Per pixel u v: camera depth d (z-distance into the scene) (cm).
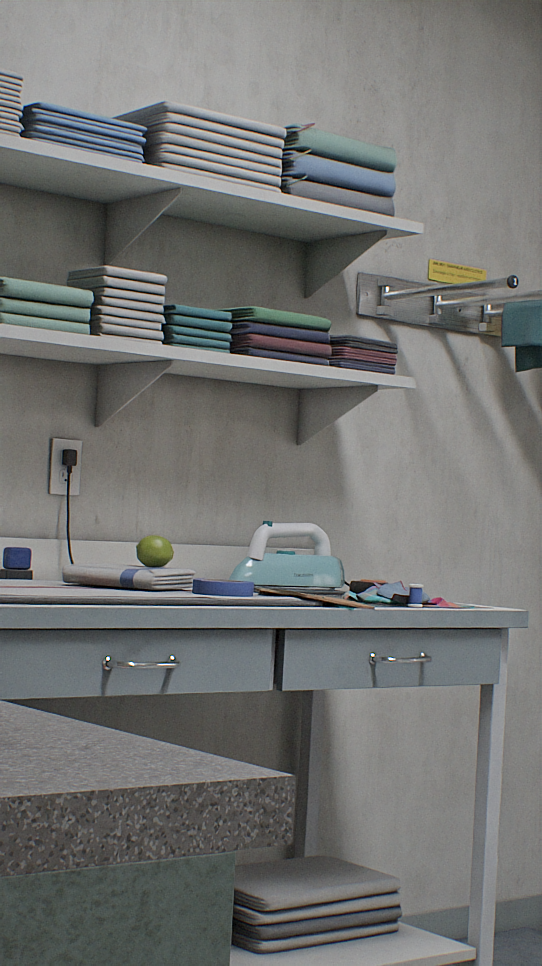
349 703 378.6
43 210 325.2
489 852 318.3
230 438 355.6
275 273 362.6
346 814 378.7
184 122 311.9
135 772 90.3
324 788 374.3
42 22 324.3
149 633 264.8
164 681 266.8
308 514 369.8
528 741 417.2
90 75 331.5
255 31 357.9
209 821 88.6
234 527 356.7
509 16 408.1
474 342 402.3
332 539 374.5
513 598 412.7
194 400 349.3
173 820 87.1
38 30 323.8
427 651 304.2
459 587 400.6
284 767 366.7
